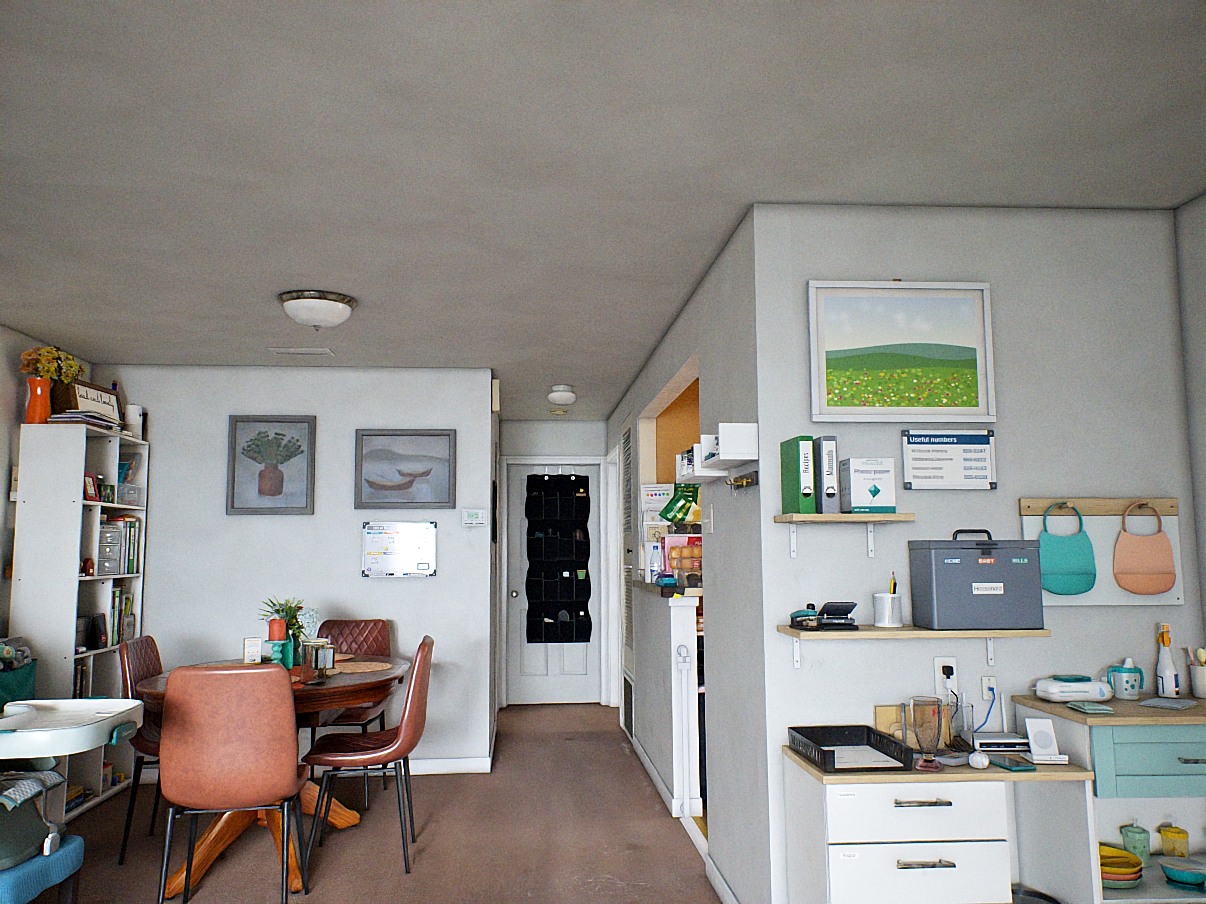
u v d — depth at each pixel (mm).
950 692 2940
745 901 3187
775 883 2862
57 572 4685
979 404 3055
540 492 8137
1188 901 2583
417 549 5640
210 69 2215
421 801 4940
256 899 3590
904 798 2501
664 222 3246
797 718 2918
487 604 5668
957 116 2479
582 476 8181
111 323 4636
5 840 2566
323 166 2763
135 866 3996
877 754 2724
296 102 2374
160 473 5591
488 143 2611
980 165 2796
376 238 3394
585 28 2045
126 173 2817
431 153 2675
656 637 5240
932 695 2959
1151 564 3035
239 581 5565
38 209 3111
